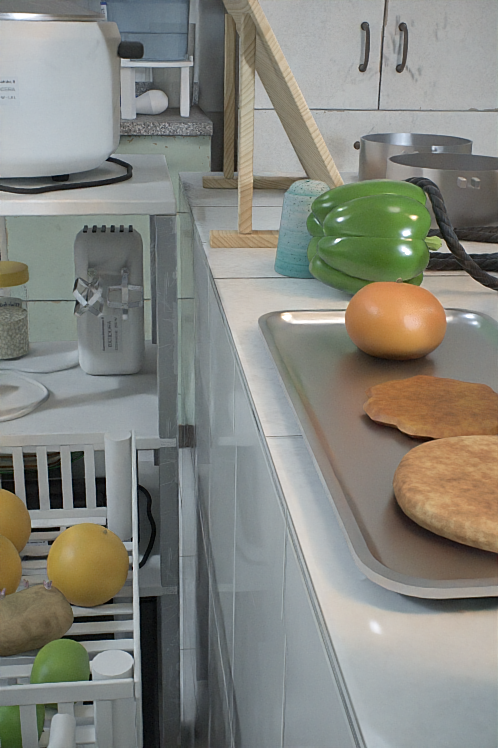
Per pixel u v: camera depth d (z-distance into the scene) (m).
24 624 0.771
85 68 0.997
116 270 1.169
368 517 0.397
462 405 0.494
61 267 2.364
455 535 0.374
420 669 0.310
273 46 0.775
